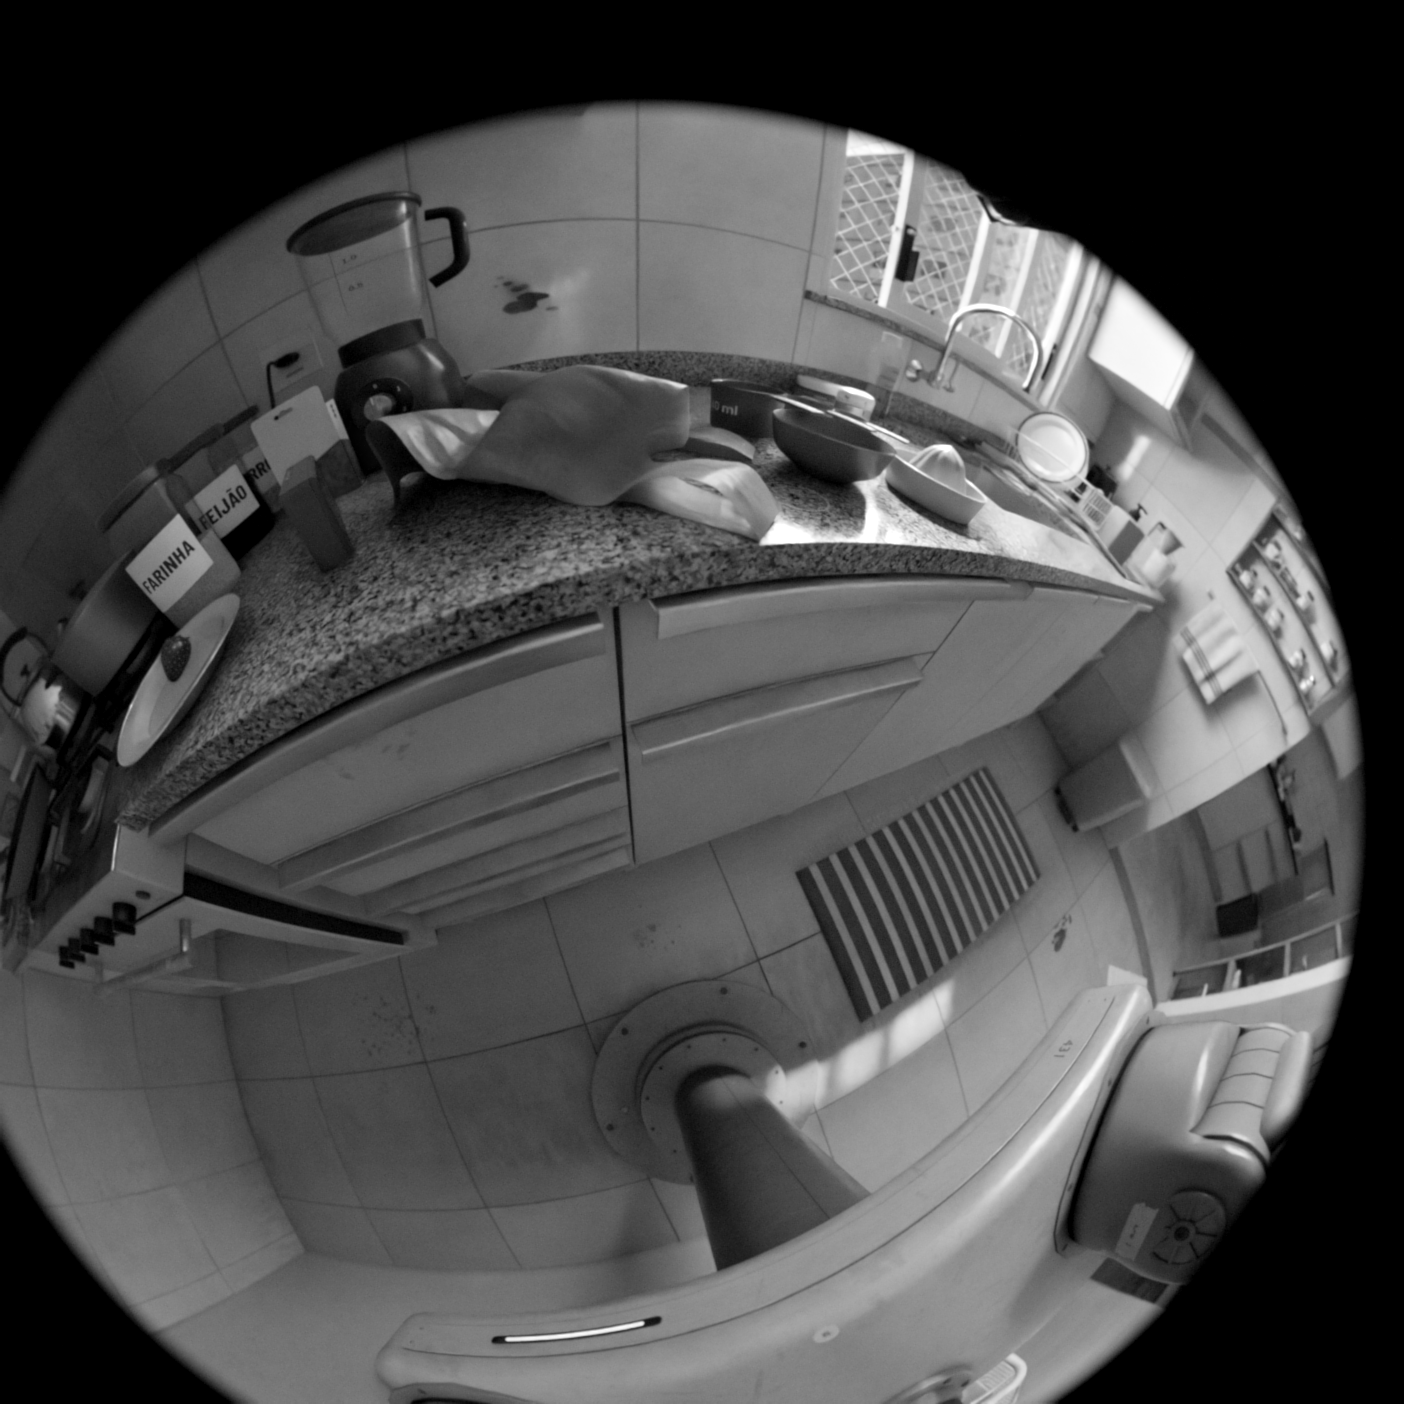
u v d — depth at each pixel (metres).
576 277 0.206
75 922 0.140
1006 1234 0.067
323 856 0.349
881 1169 0.697
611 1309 0.107
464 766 0.344
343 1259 0.496
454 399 0.261
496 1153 0.741
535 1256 0.613
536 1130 0.773
